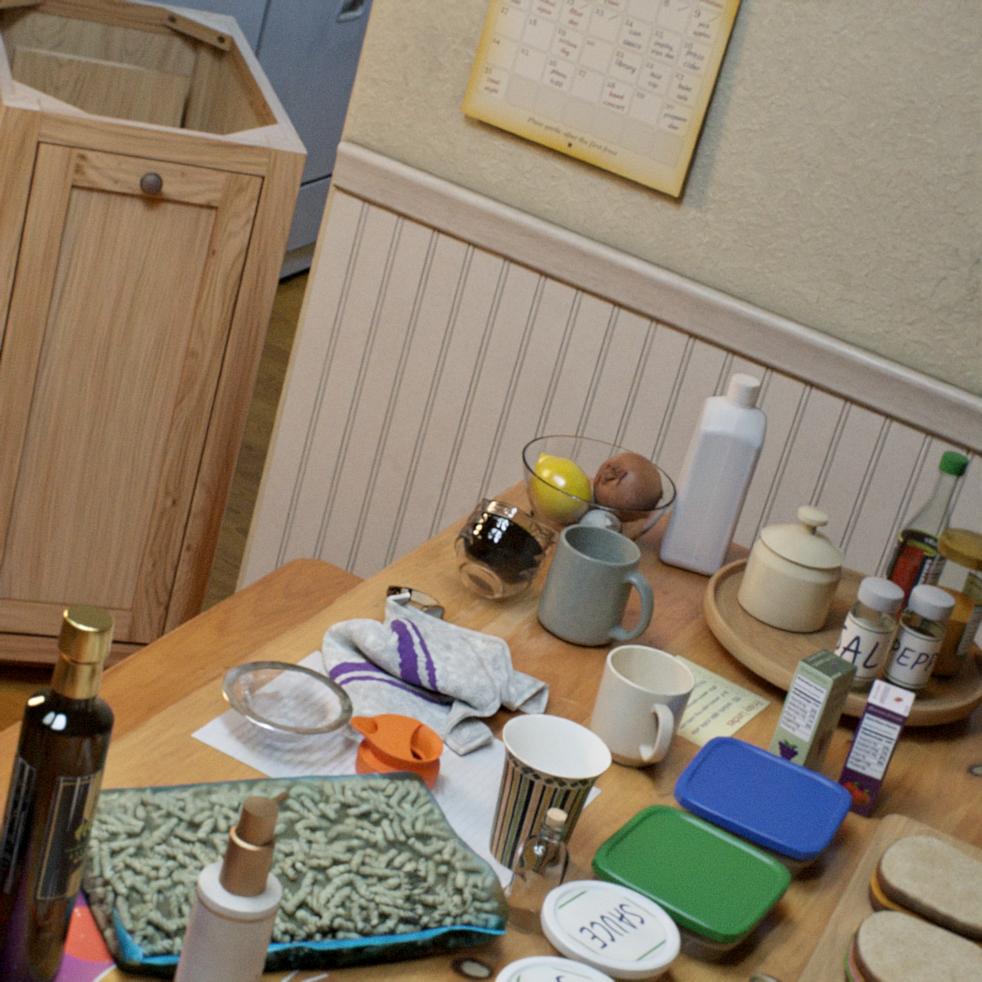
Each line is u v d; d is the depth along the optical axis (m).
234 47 3.435
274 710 1.992
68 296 3.045
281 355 4.679
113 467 3.179
